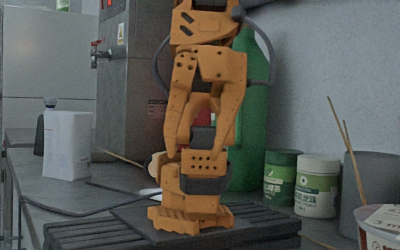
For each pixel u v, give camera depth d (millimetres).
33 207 789
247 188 987
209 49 400
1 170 2047
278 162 870
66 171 1018
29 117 2130
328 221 784
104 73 1454
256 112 979
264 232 602
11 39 2067
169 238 515
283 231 620
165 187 592
